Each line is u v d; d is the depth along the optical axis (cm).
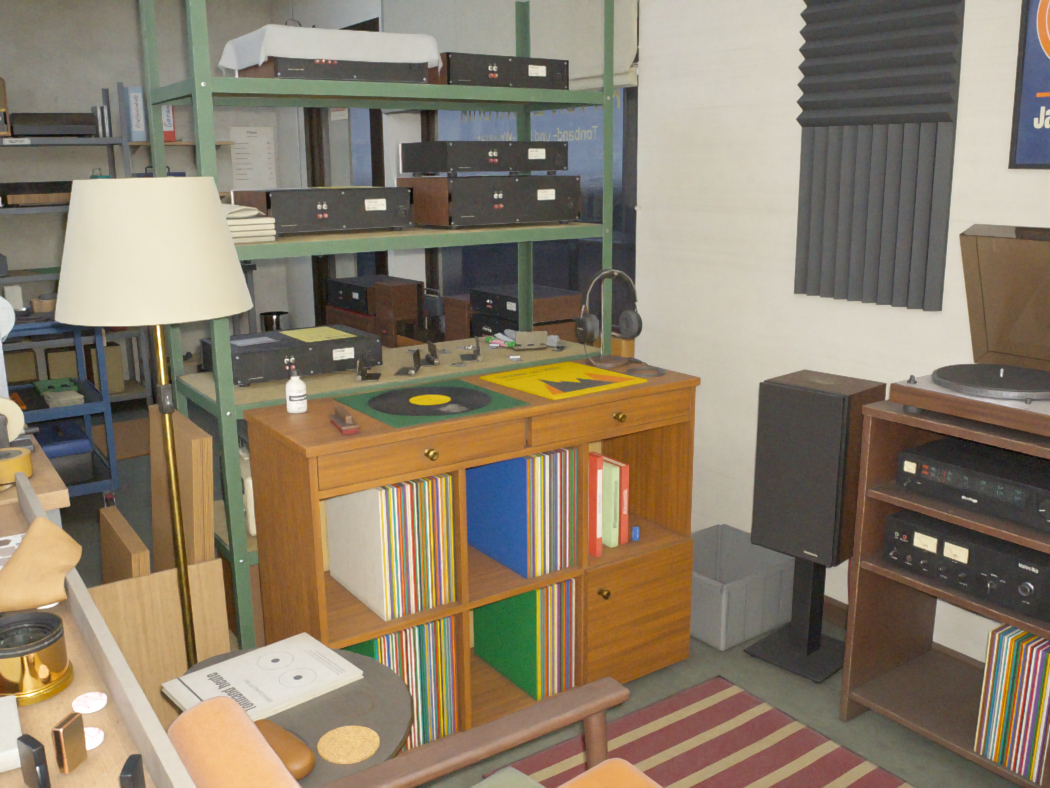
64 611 138.8
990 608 210.2
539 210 277.0
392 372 263.0
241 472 247.9
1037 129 227.8
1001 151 237.0
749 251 311.6
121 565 235.1
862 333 279.7
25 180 560.1
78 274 173.0
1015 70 230.9
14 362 540.2
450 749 146.2
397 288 442.9
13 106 549.0
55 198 535.3
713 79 313.8
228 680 170.9
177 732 110.8
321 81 225.1
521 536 238.2
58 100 562.1
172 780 90.2
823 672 269.2
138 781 93.6
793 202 293.9
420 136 518.0
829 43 270.1
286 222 244.5
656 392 246.4
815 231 284.1
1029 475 210.4
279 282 661.9
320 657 179.0
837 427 249.0
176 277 173.7
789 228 296.6
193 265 175.9
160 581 225.4
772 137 297.0
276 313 657.1
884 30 256.9
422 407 223.9
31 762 96.4
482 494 251.4
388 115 505.7
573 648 252.1
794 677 270.7
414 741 228.5
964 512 216.2
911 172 255.9
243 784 99.3
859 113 265.2
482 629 267.2
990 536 217.7
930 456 225.4
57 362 552.3
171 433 194.6
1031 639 206.9
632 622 256.6
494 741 148.4
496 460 223.2
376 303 456.5
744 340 318.9
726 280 321.9
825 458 253.1
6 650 111.8
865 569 239.1
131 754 95.0
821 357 293.4
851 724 246.9
